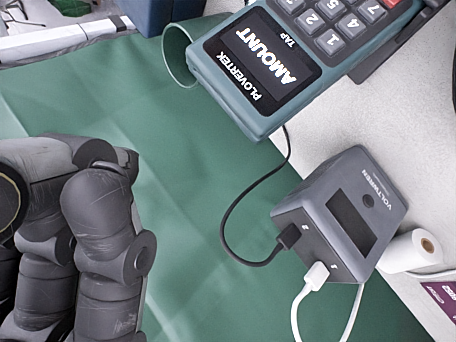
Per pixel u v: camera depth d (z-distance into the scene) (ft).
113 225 0.261
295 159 1.195
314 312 1.498
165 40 1.005
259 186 1.689
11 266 0.355
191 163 1.589
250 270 1.446
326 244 0.721
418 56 0.690
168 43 1.026
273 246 1.560
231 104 0.505
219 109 1.840
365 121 0.877
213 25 0.944
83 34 1.687
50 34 1.589
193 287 1.296
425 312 1.108
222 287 1.358
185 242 1.361
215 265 1.384
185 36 1.062
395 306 1.742
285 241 0.738
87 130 1.438
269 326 1.346
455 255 0.891
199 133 1.699
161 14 0.985
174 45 1.052
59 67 1.531
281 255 1.546
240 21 0.528
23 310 0.313
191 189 1.522
